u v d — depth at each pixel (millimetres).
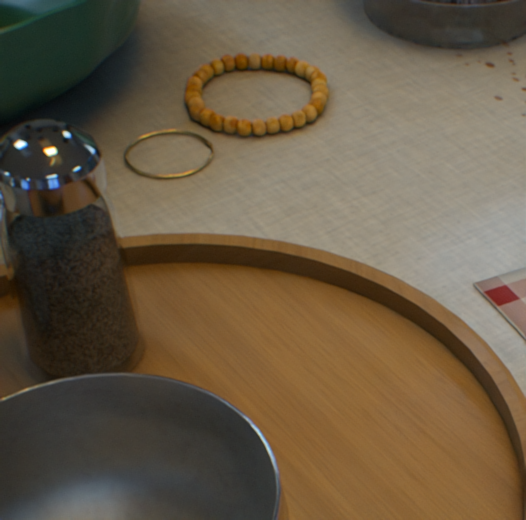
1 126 576
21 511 343
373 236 523
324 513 375
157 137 574
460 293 497
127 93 602
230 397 411
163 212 530
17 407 328
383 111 600
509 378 407
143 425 347
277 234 522
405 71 630
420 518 375
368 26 665
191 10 670
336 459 392
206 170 555
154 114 589
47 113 586
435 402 413
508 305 490
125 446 350
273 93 608
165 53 633
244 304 447
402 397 414
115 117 586
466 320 485
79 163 364
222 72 617
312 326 439
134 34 647
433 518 375
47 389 329
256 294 452
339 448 395
